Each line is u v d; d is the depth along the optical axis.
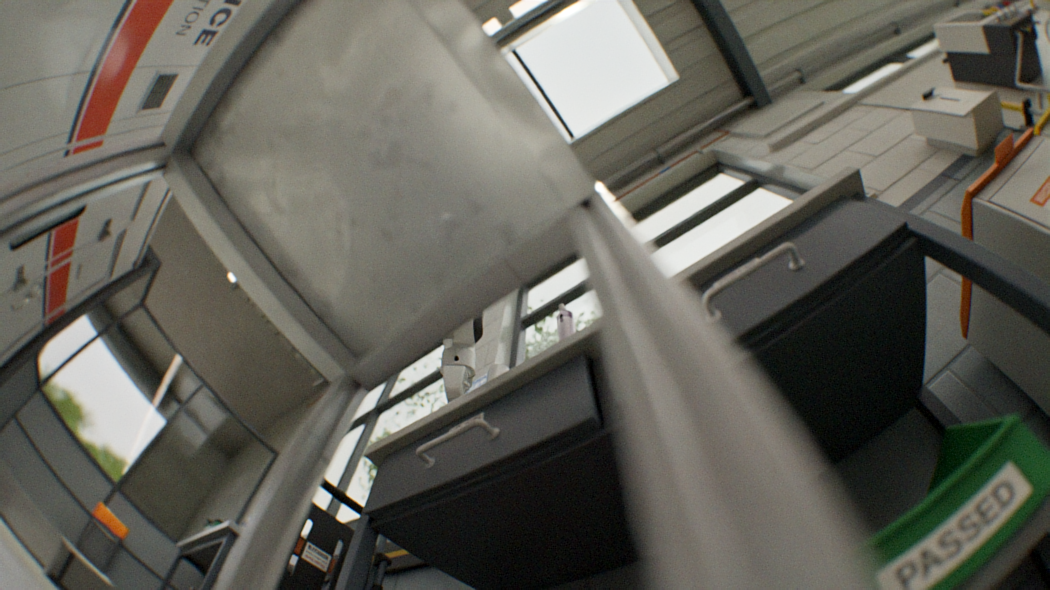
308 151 0.356
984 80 0.860
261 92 0.320
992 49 0.690
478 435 0.594
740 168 2.132
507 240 0.410
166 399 3.792
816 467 0.546
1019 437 0.130
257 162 0.355
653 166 2.877
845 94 1.808
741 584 0.060
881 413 0.498
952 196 0.755
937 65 1.291
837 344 0.426
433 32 0.311
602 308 0.175
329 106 0.336
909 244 0.364
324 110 0.338
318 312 0.445
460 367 0.838
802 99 2.168
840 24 2.246
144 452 1.682
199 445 4.245
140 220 1.467
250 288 0.386
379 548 0.948
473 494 0.532
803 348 0.426
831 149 1.437
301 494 0.294
